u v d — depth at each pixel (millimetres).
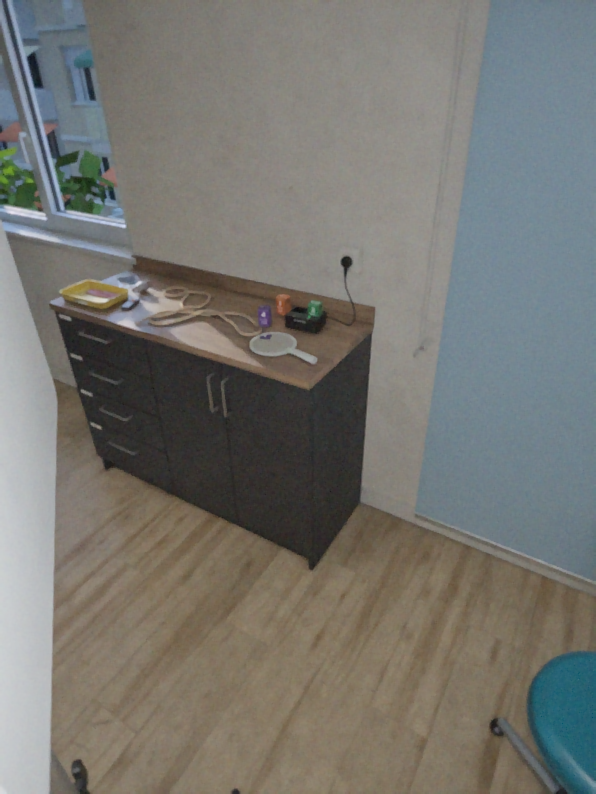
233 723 1576
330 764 1482
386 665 1721
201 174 1944
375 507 2315
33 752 224
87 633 1829
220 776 1460
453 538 2160
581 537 1737
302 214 1803
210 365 1736
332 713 1597
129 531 2221
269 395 1656
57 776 505
